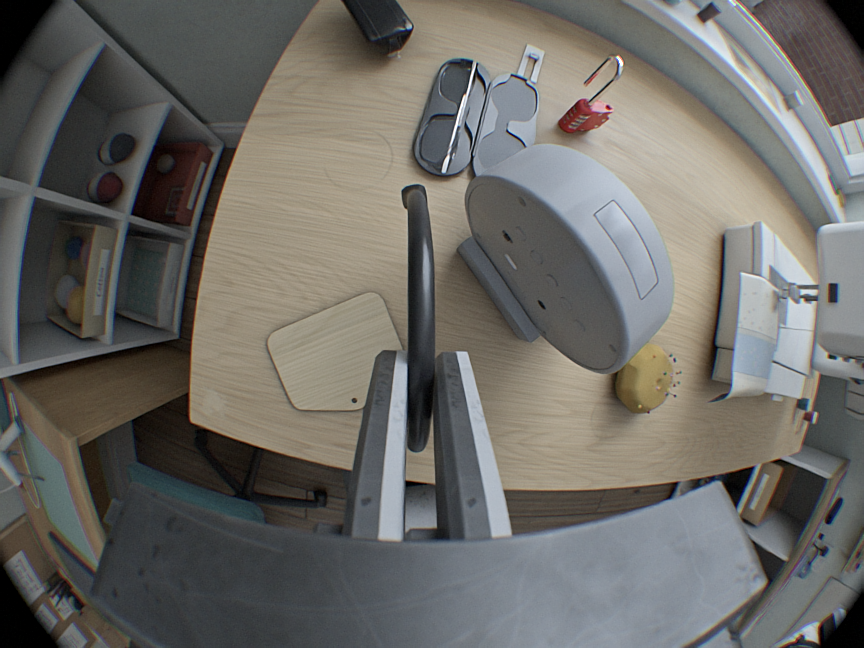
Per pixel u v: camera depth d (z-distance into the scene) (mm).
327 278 265
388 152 264
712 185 314
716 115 333
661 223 303
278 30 365
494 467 53
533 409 295
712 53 197
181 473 934
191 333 921
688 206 308
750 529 666
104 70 248
